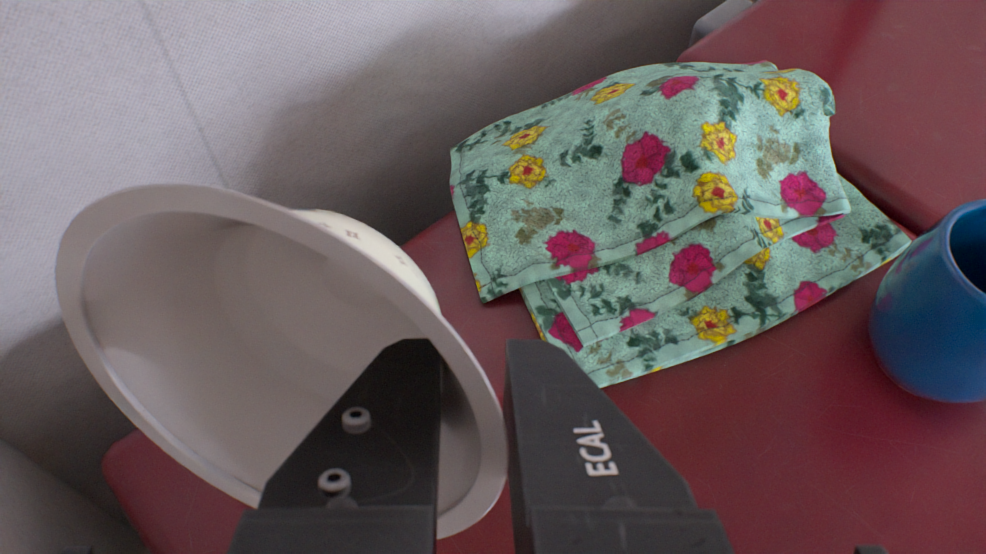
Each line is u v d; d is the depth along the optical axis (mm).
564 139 479
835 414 409
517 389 185
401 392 183
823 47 568
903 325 377
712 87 449
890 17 586
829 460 395
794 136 459
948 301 349
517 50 613
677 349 422
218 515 384
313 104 499
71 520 519
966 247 403
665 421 408
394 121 565
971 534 373
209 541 377
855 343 432
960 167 502
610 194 461
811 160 463
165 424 239
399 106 558
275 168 513
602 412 178
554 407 179
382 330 242
